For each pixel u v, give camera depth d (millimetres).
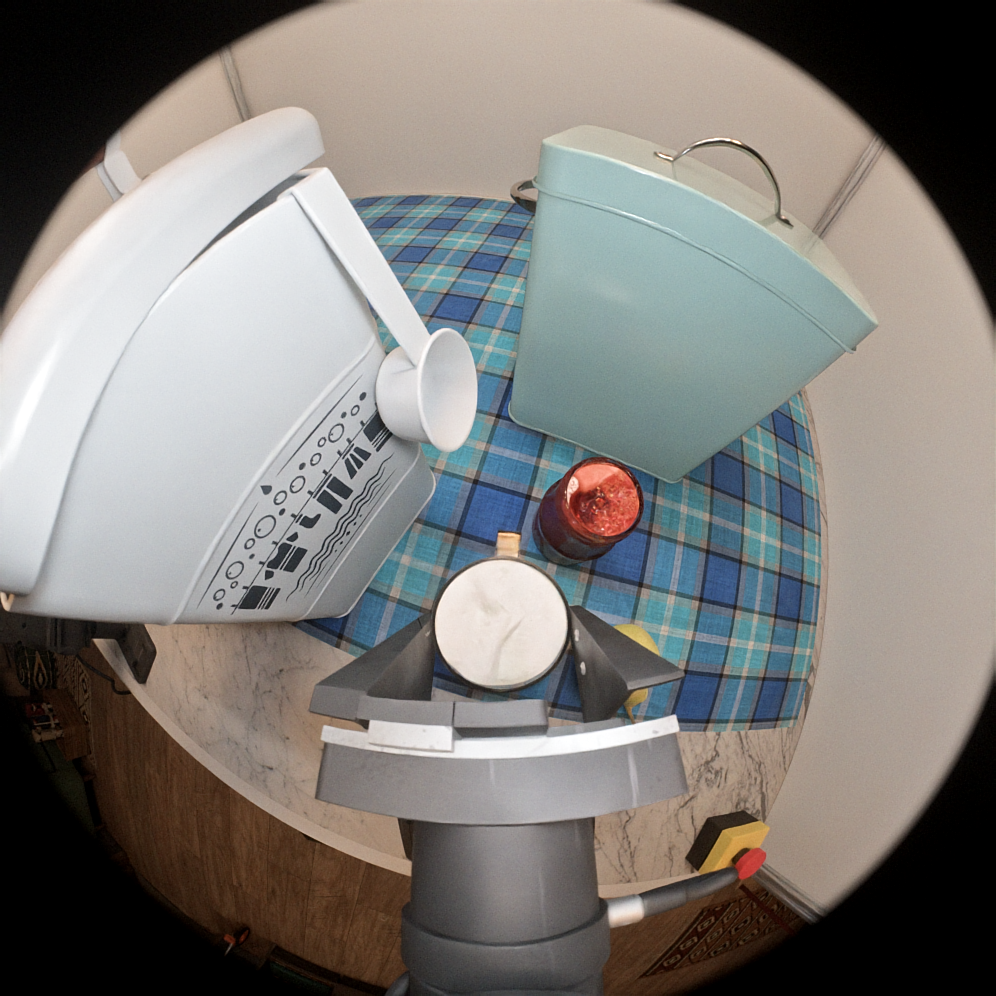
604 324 171
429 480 272
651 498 302
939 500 116
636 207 95
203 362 56
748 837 140
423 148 394
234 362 65
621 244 117
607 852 188
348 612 257
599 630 125
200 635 238
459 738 74
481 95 267
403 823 191
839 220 199
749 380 153
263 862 530
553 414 283
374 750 65
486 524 289
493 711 71
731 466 318
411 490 244
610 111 253
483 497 296
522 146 369
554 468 307
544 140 83
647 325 158
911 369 148
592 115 271
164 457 57
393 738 65
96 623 167
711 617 267
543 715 69
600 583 276
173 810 516
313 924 408
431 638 159
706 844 165
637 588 276
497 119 317
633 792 52
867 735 122
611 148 87
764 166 66
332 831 185
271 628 250
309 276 69
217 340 56
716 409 190
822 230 248
